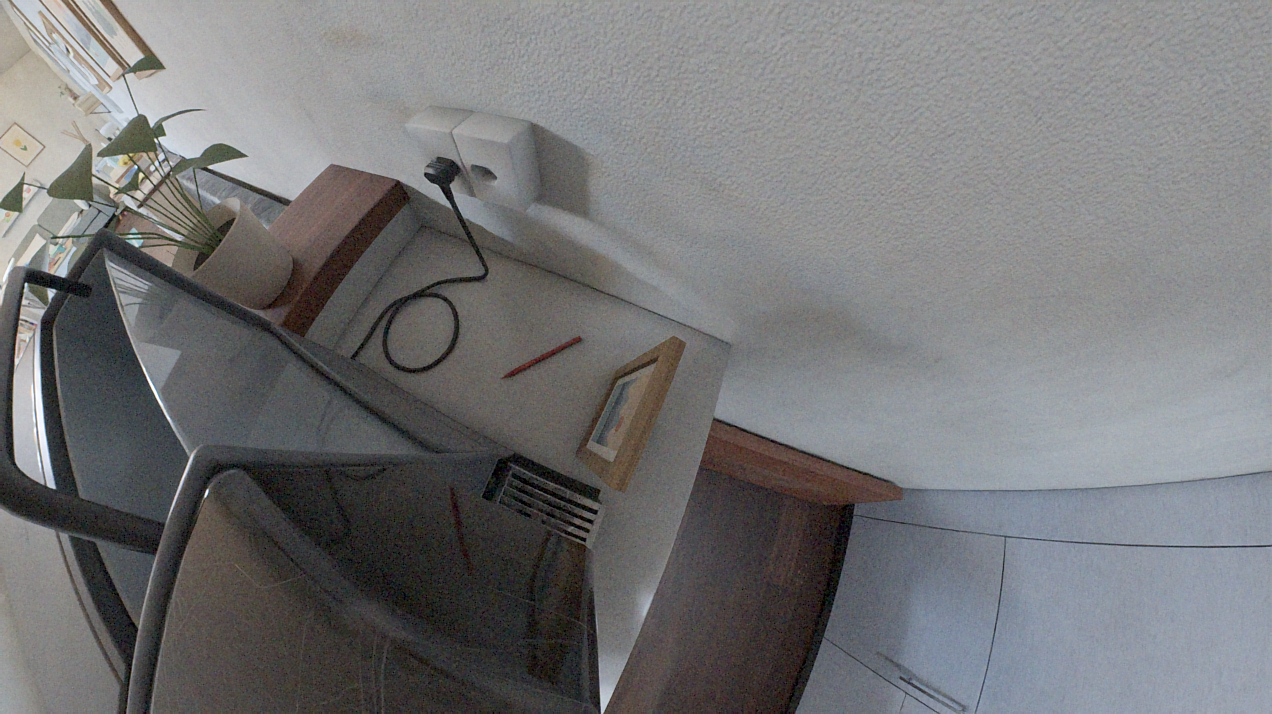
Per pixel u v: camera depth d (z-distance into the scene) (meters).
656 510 0.338
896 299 0.225
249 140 0.373
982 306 0.174
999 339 0.186
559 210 0.318
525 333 0.410
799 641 0.911
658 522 0.332
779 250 0.248
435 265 0.437
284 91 0.231
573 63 0.164
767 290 0.303
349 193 0.344
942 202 0.136
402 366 0.364
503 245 0.436
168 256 1.233
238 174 0.602
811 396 0.488
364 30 0.155
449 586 0.052
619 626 0.277
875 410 0.431
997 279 0.148
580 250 0.375
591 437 0.344
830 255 0.225
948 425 0.361
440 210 0.404
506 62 0.173
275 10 0.126
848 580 0.900
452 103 0.220
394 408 0.211
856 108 0.123
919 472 0.637
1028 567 0.332
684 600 0.982
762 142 0.170
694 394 0.401
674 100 0.168
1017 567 0.359
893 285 0.215
